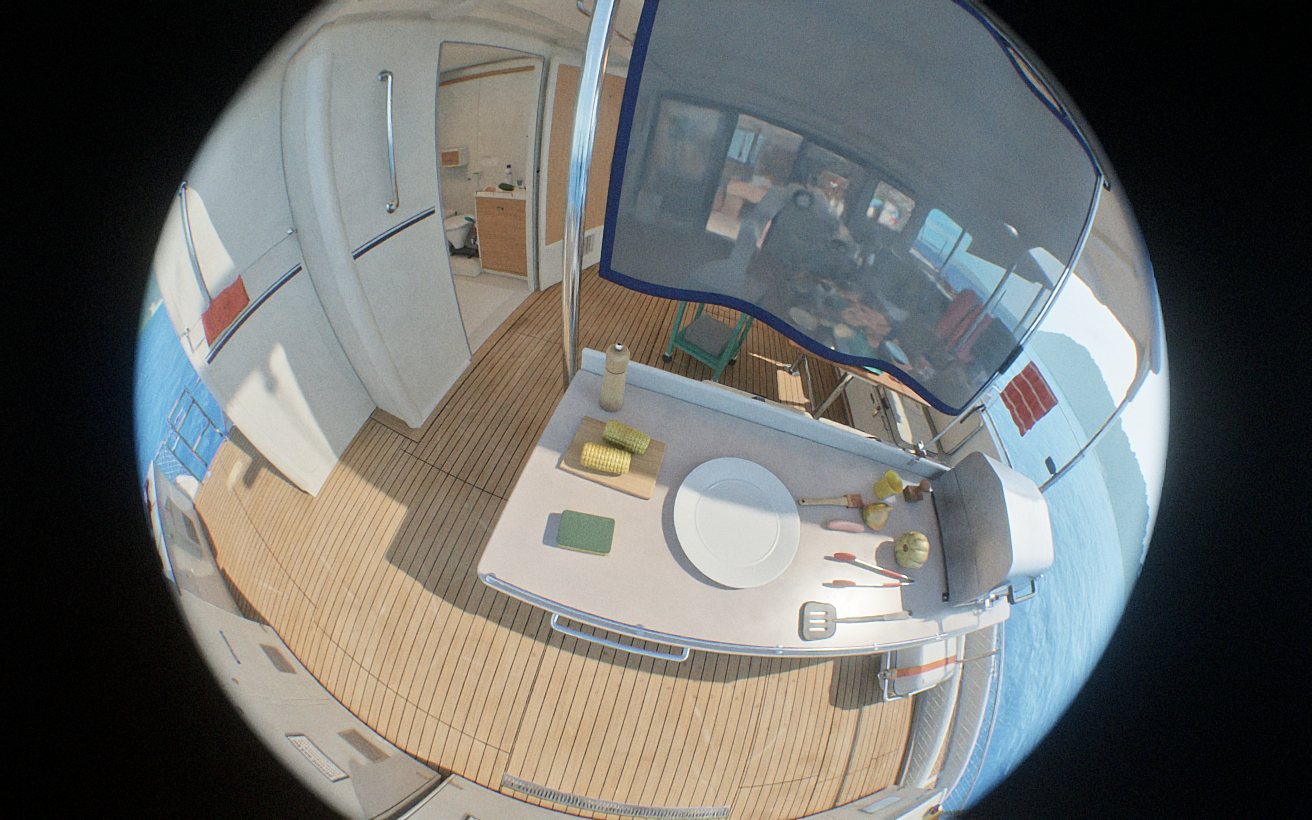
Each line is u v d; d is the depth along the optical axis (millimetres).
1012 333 369
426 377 1497
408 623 871
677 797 569
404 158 768
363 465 1256
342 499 1097
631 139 400
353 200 644
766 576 507
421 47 425
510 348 2026
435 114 762
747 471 658
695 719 863
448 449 1466
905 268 410
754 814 464
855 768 572
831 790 496
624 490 586
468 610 1005
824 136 338
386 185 761
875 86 228
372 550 1012
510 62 1392
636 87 330
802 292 538
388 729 470
